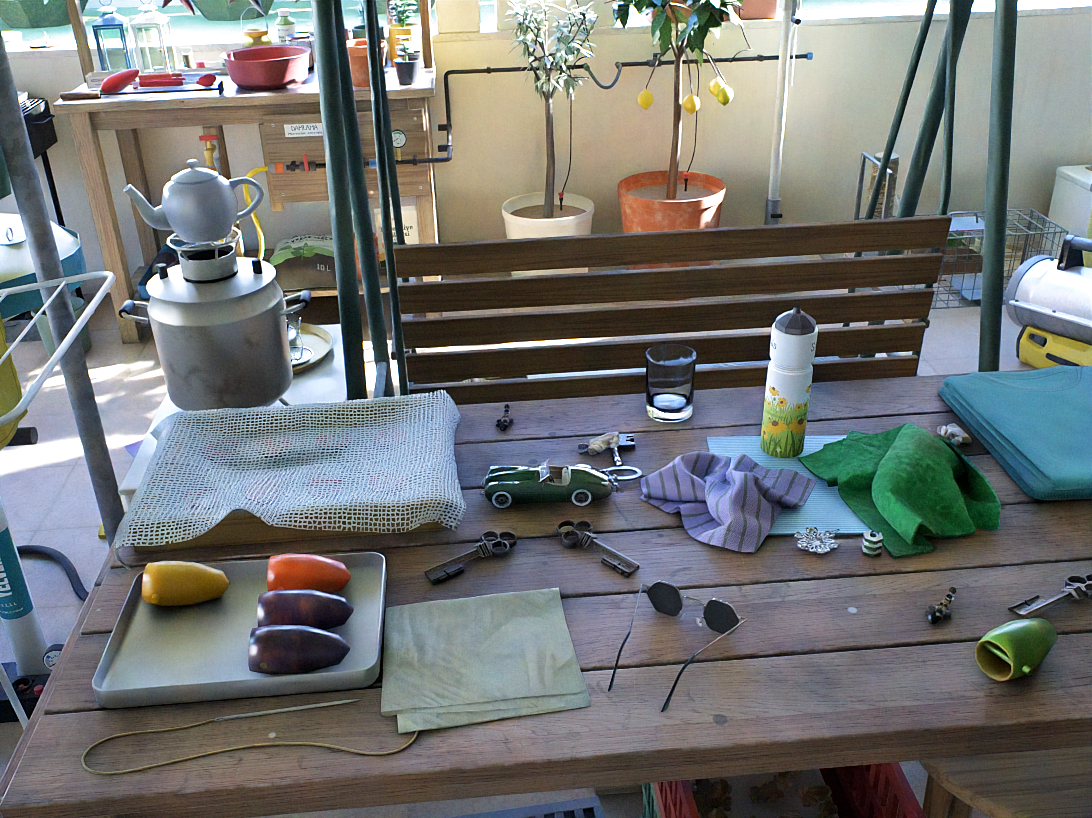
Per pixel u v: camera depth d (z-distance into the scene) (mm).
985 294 2006
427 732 1089
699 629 1218
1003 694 1115
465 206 4208
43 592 2540
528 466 1480
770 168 4240
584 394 2134
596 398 1725
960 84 4148
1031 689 1121
